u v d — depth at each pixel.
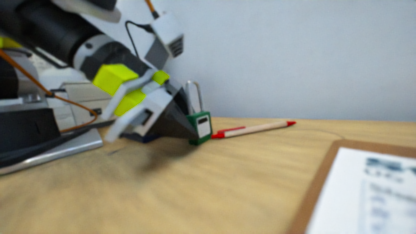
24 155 0.228
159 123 0.153
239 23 0.327
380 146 0.141
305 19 0.253
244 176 0.125
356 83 0.231
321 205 0.084
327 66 0.247
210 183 0.122
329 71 0.247
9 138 0.258
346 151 0.136
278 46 0.286
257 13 0.299
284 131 0.218
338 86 0.243
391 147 0.138
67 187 0.153
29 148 0.260
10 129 0.258
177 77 0.506
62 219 0.111
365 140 0.161
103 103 0.490
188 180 0.130
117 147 0.258
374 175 0.104
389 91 0.214
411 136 0.161
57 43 0.153
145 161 0.183
